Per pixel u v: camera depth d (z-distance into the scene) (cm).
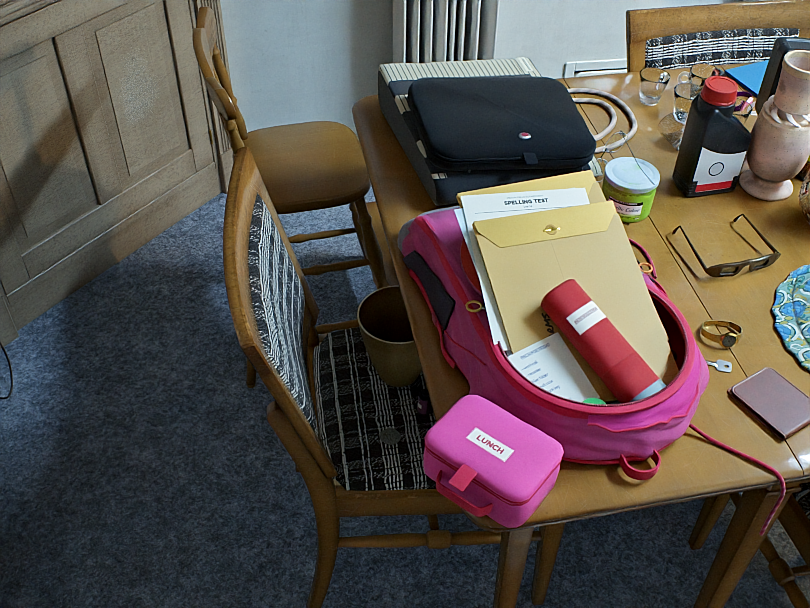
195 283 256.5
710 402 130.1
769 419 126.5
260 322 133.4
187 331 242.8
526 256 131.3
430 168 159.9
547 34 274.8
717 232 158.2
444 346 137.6
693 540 194.7
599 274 131.6
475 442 114.7
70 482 207.2
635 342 127.6
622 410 116.9
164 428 219.0
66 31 213.8
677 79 196.3
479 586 189.8
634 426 118.2
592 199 139.3
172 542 196.3
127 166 249.2
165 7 236.2
